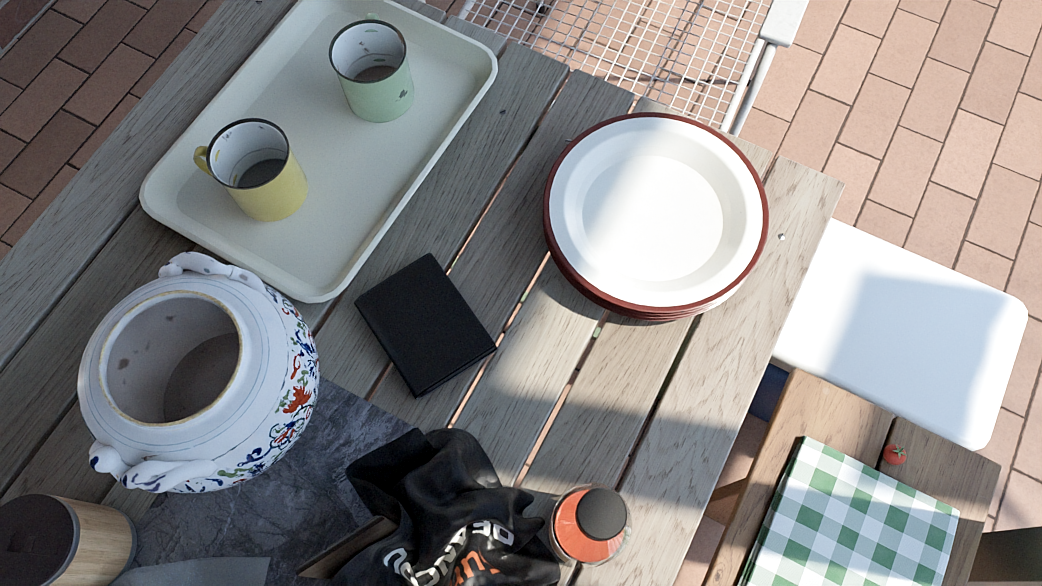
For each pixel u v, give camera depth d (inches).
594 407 29.96
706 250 31.22
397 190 33.39
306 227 32.74
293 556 27.94
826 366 46.04
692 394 30.13
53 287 31.94
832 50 71.97
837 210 65.77
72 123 69.35
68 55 72.12
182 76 35.84
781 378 48.99
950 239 64.70
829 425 41.13
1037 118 69.06
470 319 30.43
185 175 33.62
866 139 68.36
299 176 32.10
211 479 24.06
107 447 23.26
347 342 30.99
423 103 35.05
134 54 72.15
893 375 45.82
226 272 25.17
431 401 30.08
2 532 24.23
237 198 31.06
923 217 65.47
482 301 31.62
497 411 29.92
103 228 32.94
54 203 33.39
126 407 27.15
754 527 39.21
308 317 31.40
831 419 41.25
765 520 39.04
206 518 28.45
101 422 23.34
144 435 23.12
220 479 24.23
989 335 46.72
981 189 66.44
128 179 33.82
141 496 28.80
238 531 28.27
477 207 33.24
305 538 28.17
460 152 34.26
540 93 35.41
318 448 29.38
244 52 36.34
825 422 41.19
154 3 74.37
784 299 31.59
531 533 26.50
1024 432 58.68
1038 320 62.00
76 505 25.30
